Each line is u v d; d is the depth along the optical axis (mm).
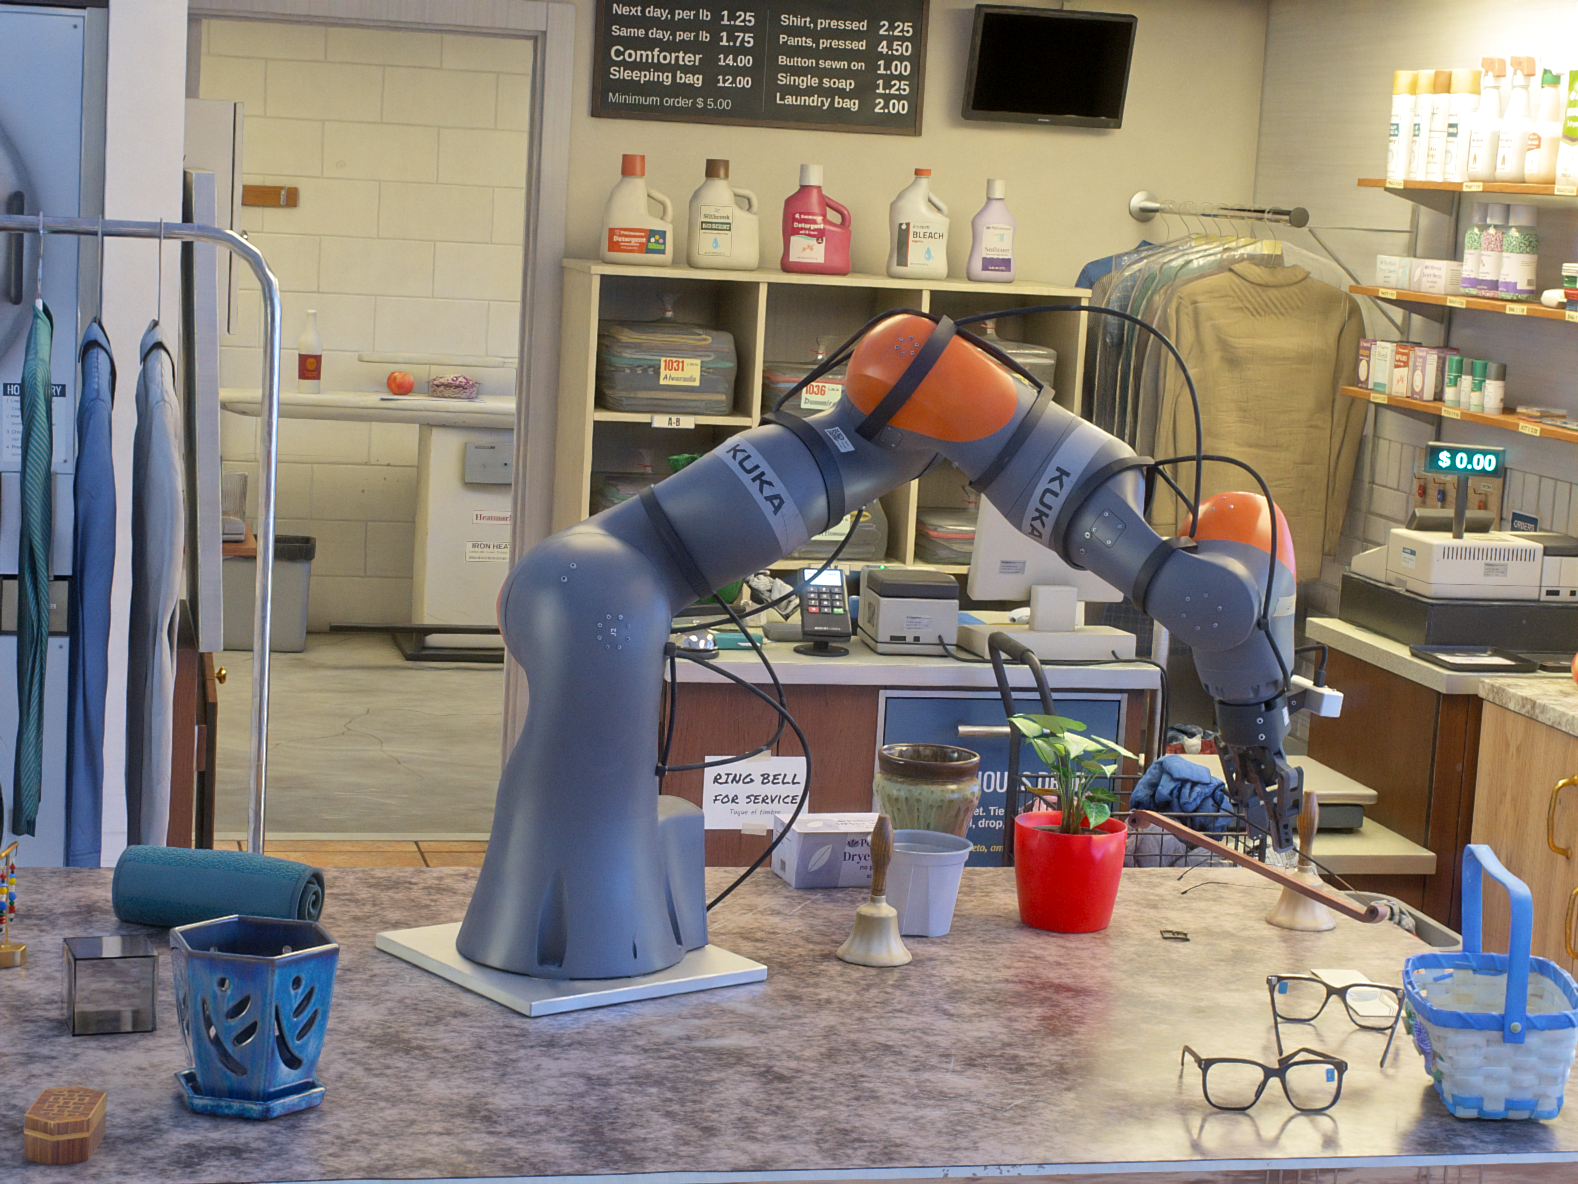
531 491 7539
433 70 10651
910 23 7588
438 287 10767
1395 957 3411
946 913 3388
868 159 7628
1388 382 6632
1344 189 7311
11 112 5079
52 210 5117
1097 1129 2728
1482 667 5537
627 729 3063
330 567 10826
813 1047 2934
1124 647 5422
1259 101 7842
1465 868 2942
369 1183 2490
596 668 3028
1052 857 3417
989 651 5207
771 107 7539
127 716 4041
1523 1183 2731
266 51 10511
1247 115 7840
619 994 3043
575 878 3078
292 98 10555
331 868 3549
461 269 10777
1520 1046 2777
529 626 3056
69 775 3648
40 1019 2883
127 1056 2783
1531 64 6150
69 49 5085
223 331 5959
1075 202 7769
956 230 7708
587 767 3064
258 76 10517
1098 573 3100
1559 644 5804
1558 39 6273
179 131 4855
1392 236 7040
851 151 7615
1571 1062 2794
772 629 5506
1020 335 7779
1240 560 3030
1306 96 7549
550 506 7555
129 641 4018
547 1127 2647
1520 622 5778
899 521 7400
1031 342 7712
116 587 4938
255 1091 2623
